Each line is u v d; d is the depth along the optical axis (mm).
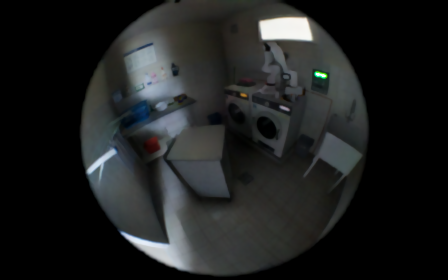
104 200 368
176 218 1091
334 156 772
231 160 1813
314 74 967
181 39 1559
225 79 2571
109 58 845
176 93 2062
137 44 1112
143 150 1977
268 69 1204
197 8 891
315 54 853
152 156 1798
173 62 1613
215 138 927
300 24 726
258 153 1840
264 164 1640
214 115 2737
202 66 2100
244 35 1547
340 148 682
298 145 1538
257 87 1665
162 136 2263
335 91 870
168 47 1514
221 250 740
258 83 1885
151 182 1578
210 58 2108
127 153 767
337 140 697
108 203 400
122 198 659
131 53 1135
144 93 1667
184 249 733
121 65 1124
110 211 357
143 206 955
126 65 1192
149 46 1284
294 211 958
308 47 871
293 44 1021
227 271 466
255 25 1248
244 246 756
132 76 1377
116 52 895
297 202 1039
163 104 1608
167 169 1801
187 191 1433
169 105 1783
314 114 1309
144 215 836
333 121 980
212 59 2145
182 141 957
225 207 1199
